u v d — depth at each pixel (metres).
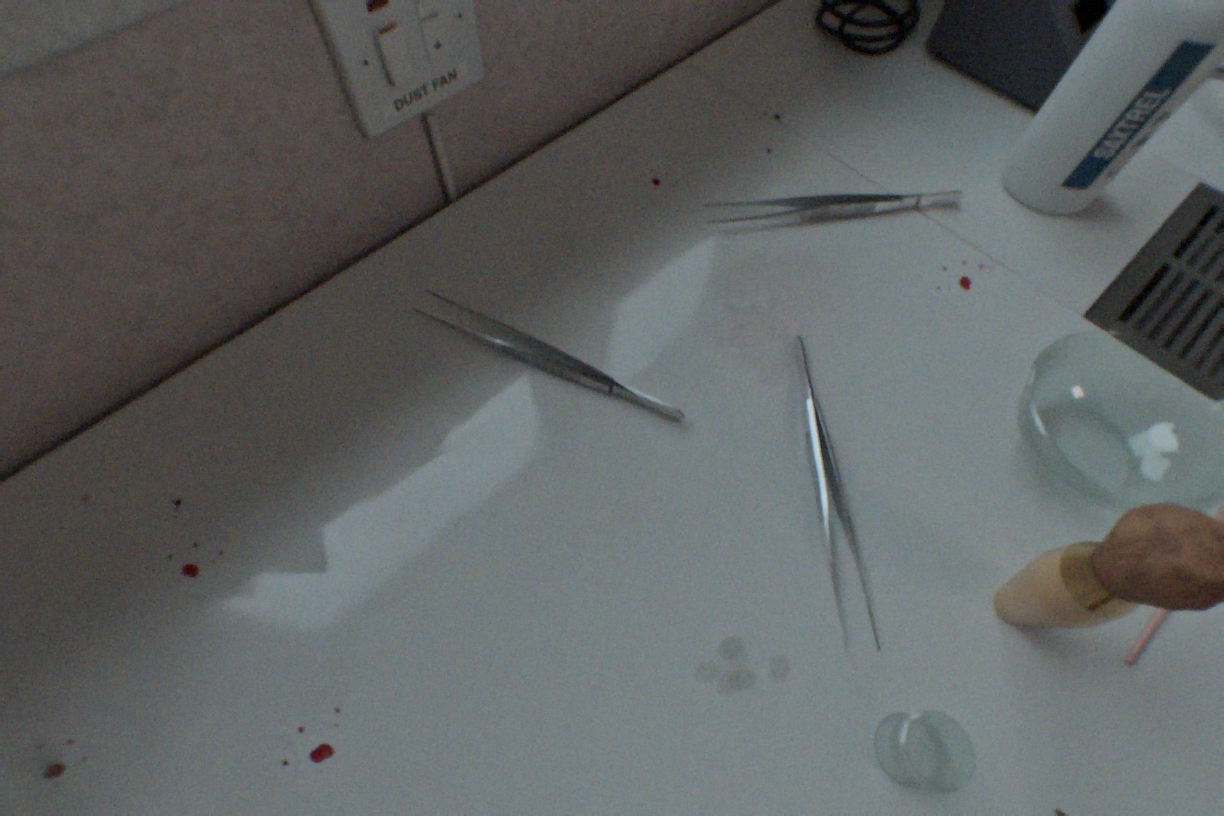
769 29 0.505
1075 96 0.361
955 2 0.450
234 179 0.324
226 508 0.318
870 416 0.345
